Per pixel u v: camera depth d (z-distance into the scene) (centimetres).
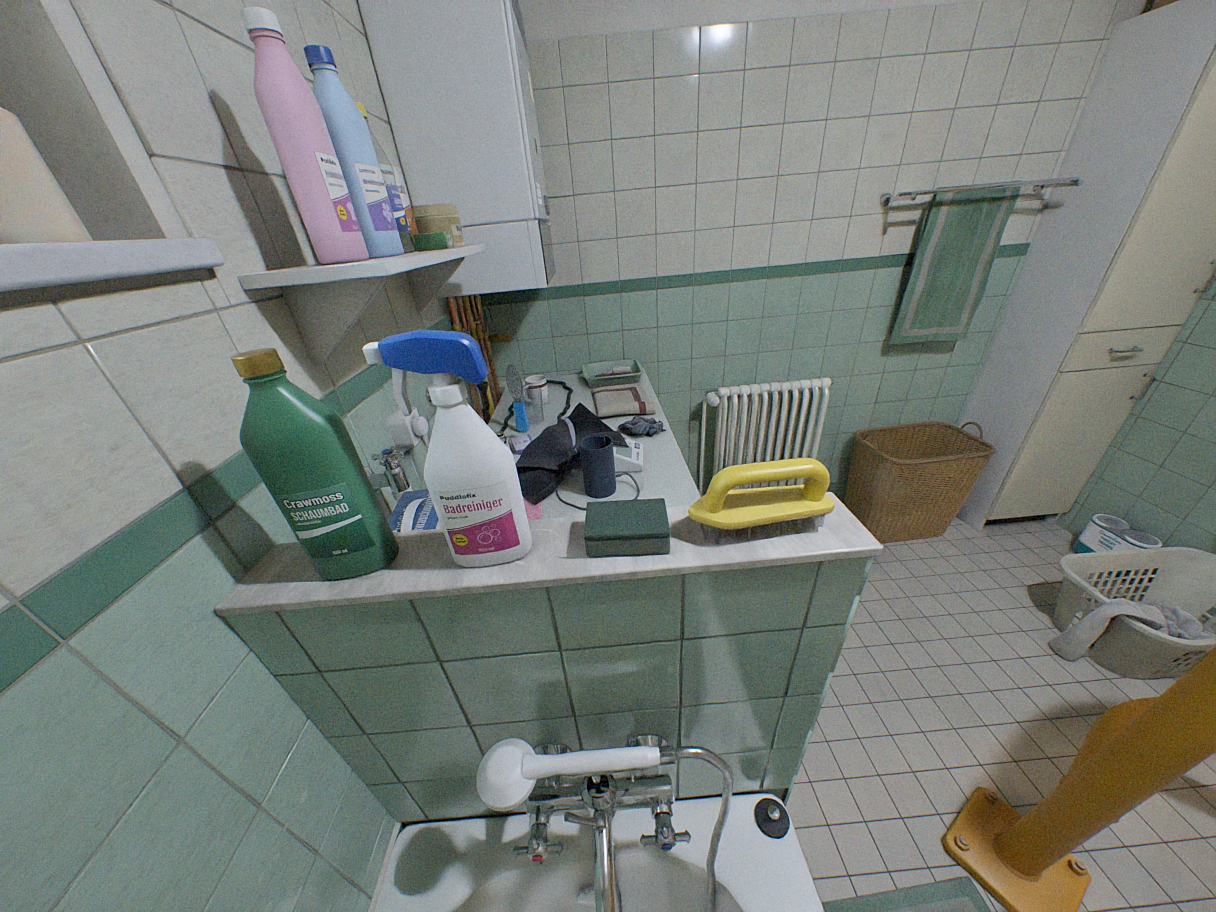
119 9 39.9
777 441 193.4
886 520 192.7
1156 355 156.6
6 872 27.6
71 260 32.8
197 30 48.5
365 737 59.1
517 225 109.9
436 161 102.1
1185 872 97.3
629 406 137.1
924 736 127.9
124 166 40.4
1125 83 131.4
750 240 160.9
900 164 150.2
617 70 133.7
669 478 104.2
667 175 148.9
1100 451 178.6
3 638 28.7
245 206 53.5
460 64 93.1
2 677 28.4
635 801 56.3
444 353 35.4
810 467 43.4
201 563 43.5
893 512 189.3
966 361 190.3
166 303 42.3
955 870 101.6
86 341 35.3
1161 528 163.0
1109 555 149.5
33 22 35.0
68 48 36.1
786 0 127.4
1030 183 142.2
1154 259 138.6
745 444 200.9
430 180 104.0
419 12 88.5
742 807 72.2
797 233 160.3
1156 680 135.6
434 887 66.5
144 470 38.8
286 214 60.9
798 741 65.2
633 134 142.4
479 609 46.4
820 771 122.4
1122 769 73.7
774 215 156.8
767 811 70.4
